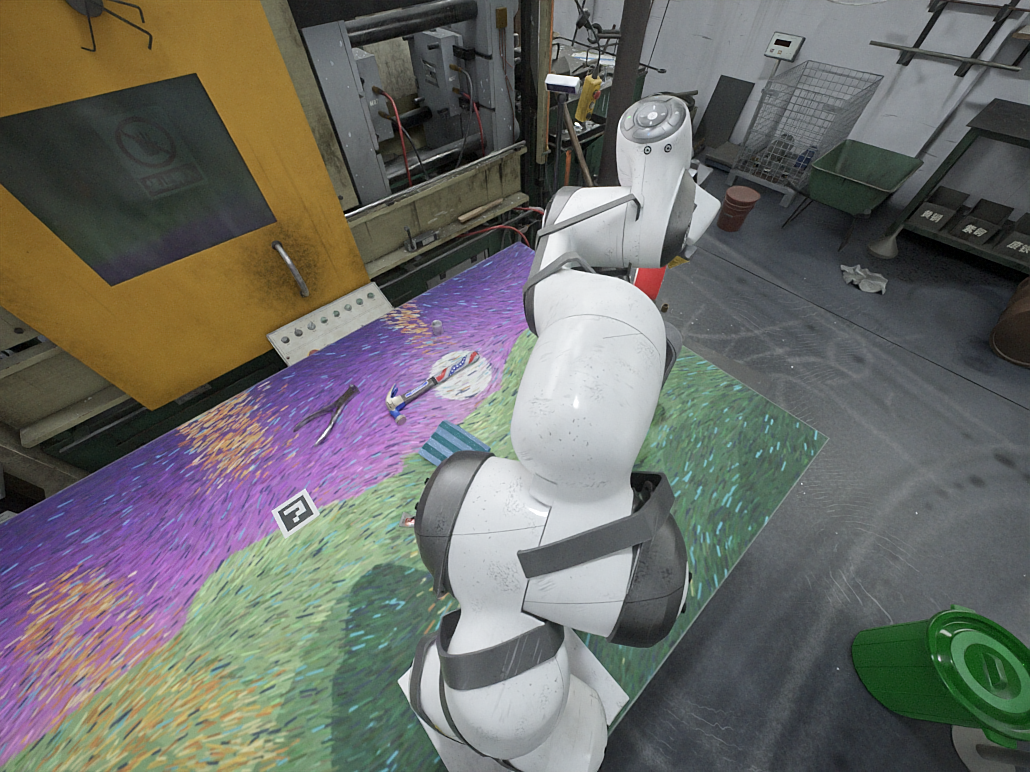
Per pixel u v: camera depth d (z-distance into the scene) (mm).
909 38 2730
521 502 284
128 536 972
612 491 272
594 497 273
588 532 259
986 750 1333
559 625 301
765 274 2900
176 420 1567
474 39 1711
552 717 277
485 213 1943
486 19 1608
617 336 280
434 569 300
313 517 990
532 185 2273
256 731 749
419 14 1493
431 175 2418
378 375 1257
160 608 877
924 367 2359
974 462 1995
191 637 842
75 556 947
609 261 494
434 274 2025
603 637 826
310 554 938
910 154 3030
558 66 1938
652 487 290
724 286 2831
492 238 2147
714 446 1082
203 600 884
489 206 1930
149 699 781
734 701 1460
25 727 760
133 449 1522
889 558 1738
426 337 1351
